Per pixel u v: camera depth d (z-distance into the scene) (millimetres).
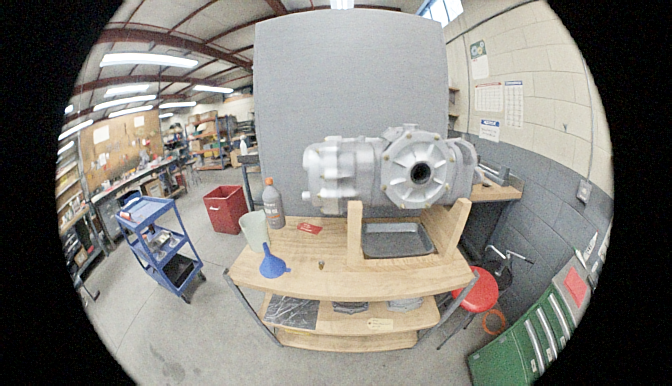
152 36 1066
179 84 5125
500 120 951
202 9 1374
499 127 980
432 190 441
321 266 539
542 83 365
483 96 1106
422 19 477
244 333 812
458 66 1368
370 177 451
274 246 650
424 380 456
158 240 912
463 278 426
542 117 473
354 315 655
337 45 582
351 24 534
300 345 733
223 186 2124
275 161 802
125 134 1560
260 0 1916
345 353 746
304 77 647
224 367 504
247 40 3677
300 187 844
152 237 944
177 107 6999
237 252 1628
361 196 477
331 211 508
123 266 832
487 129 1153
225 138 5259
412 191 447
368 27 534
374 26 529
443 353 599
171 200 894
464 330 701
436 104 641
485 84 1024
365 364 659
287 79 653
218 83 6544
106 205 901
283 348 760
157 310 661
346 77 638
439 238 535
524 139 707
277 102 695
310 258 594
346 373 607
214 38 2818
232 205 1849
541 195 564
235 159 4966
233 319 900
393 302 663
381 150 446
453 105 1692
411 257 524
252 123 7302
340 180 450
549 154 469
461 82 1409
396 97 652
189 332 646
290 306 696
